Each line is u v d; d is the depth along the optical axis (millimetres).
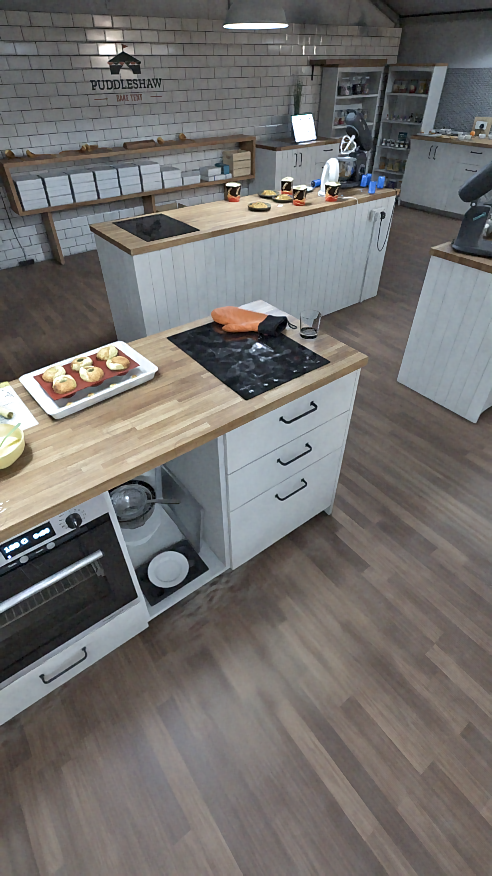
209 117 5244
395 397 2904
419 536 2054
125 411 1311
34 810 1310
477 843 1247
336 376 1487
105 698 1539
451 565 1934
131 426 1257
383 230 3717
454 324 2524
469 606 1788
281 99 5674
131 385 1393
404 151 6892
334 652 1653
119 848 1245
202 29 4708
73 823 1286
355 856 1228
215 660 1634
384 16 6123
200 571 1775
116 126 4704
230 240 2841
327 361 1514
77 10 4144
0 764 1396
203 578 1788
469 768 1379
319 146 5736
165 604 1704
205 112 5185
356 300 4013
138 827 1279
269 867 1213
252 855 1232
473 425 2675
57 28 4002
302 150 5611
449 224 5964
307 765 1388
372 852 1234
